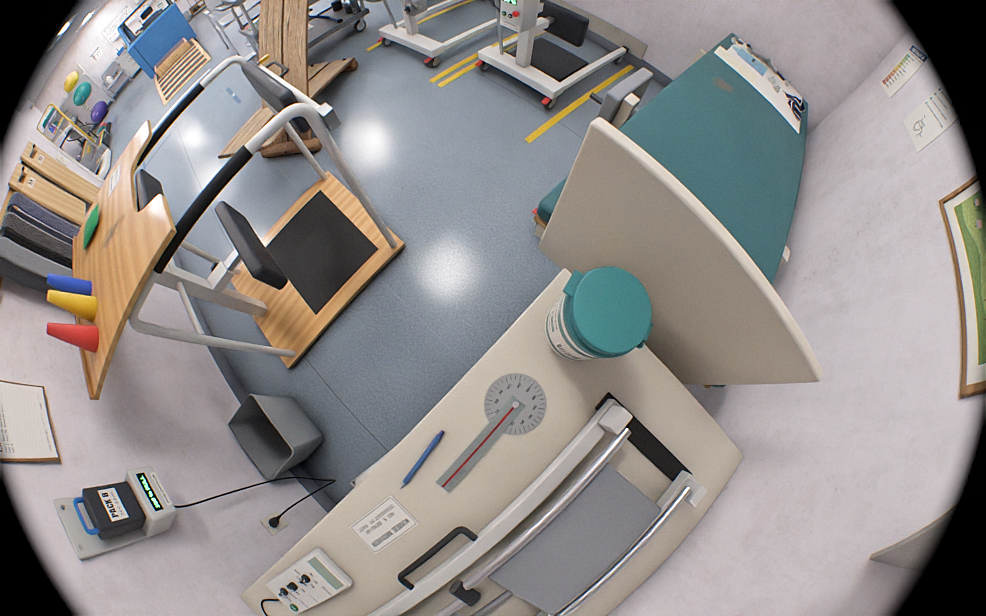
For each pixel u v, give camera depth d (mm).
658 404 546
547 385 553
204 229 1471
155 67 1678
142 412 593
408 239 1451
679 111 742
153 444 562
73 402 297
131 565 198
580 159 423
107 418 420
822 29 421
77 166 518
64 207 386
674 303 507
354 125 1591
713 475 515
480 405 546
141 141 467
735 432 609
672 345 616
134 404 574
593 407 546
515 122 1593
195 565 393
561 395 550
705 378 590
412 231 1458
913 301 192
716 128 738
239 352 1337
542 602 406
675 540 488
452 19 1828
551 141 1570
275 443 1158
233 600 401
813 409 402
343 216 1423
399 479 518
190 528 480
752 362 418
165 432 649
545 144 1565
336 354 1347
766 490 393
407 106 1616
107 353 351
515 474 523
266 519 790
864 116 439
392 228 1461
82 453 253
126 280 383
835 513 201
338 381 1325
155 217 409
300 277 1364
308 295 1348
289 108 510
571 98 1645
